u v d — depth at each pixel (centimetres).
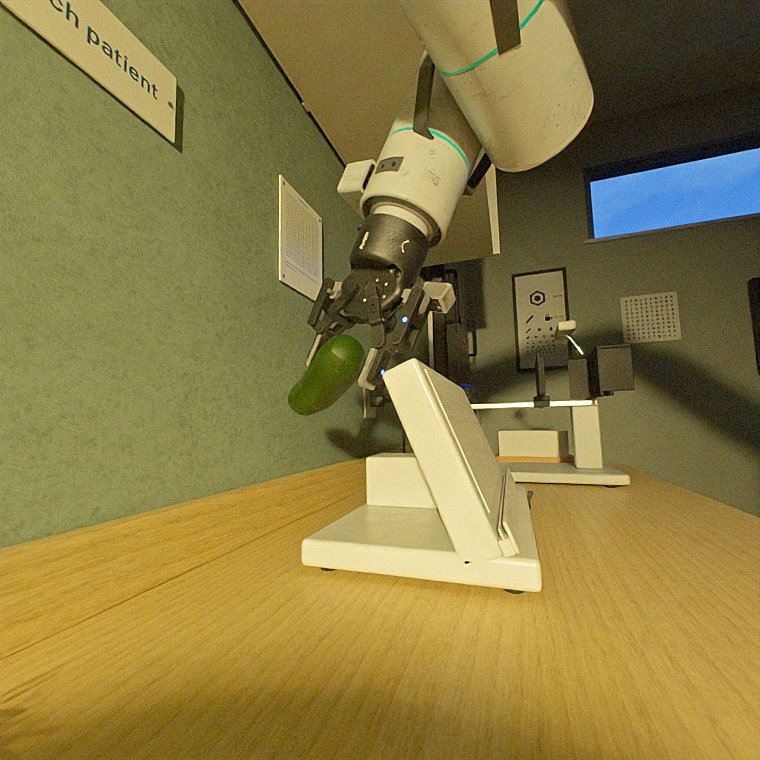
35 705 18.4
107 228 31.5
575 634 23.4
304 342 61.1
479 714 17.2
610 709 17.3
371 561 31.7
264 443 49.8
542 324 238.8
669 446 212.5
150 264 35.1
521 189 251.3
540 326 239.1
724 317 209.2
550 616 25.6
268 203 53.6
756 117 212.1
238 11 49.5
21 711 18.0
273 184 55.1
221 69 45.8
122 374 32.0
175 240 38.0
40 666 21.4
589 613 25.9
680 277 217.6
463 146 37.6
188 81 40.7
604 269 230.9
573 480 72.9
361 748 15.6
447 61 29.8
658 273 221.4
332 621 25.6
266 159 53.8
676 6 173.3
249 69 51.1
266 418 50.5
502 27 26.8
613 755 15.0
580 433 80.2
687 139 222.3
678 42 190.0
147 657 22.0
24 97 26.4
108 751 15.7
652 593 28.6
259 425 49.0
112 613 27.4
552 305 237.8
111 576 28.3
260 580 32.6
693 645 22.0
